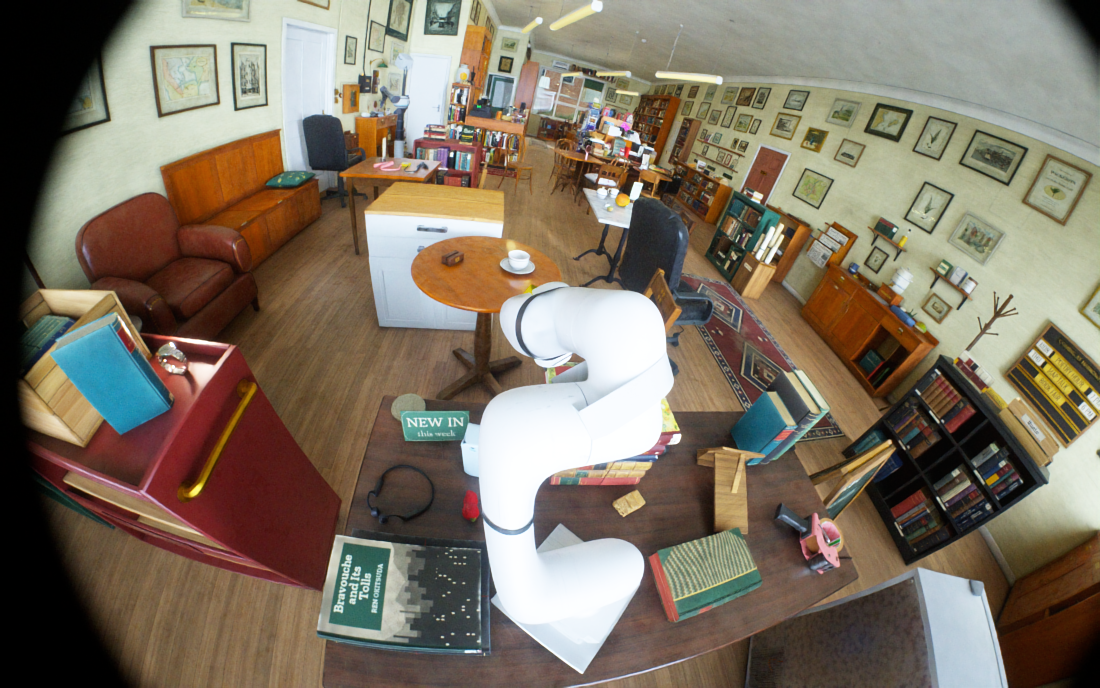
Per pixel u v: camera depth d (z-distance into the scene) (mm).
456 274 1211
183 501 283
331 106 2689
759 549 655
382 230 1462
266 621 597
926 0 1027
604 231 3148
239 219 1552
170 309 854
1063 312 1283
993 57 1015
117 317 211
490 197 1903
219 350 444
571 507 640
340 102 2847
